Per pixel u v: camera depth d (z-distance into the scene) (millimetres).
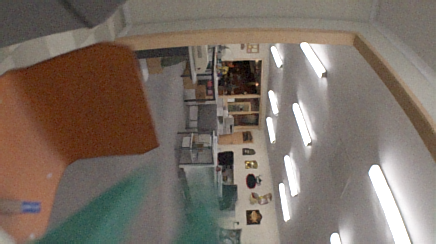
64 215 1430
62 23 679
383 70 1778
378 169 2517
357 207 3082
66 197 1483
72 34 1585
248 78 16299
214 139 5316
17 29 651
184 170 5762
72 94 657
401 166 2136
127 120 748
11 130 572
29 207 497
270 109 10792
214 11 2518
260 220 9313
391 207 2131
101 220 79
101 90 665
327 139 4324
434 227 1529
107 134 773
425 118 1300
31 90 603
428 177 1699
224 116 11663
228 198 5997
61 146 759
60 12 619
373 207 2651
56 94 643
